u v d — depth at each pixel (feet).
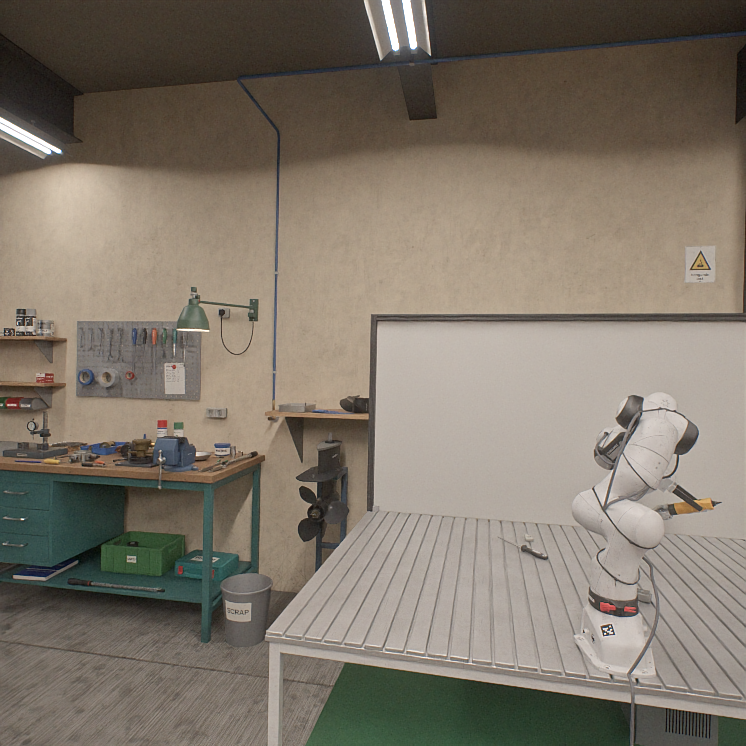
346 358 11.254
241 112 11.667
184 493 11.972
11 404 12.176
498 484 8.409
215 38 10.224
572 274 10.395
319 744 5.796
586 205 10.340
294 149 11.444
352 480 11.244
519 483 8.339
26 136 11.378
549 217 10.470
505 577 6.159
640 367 7.953
